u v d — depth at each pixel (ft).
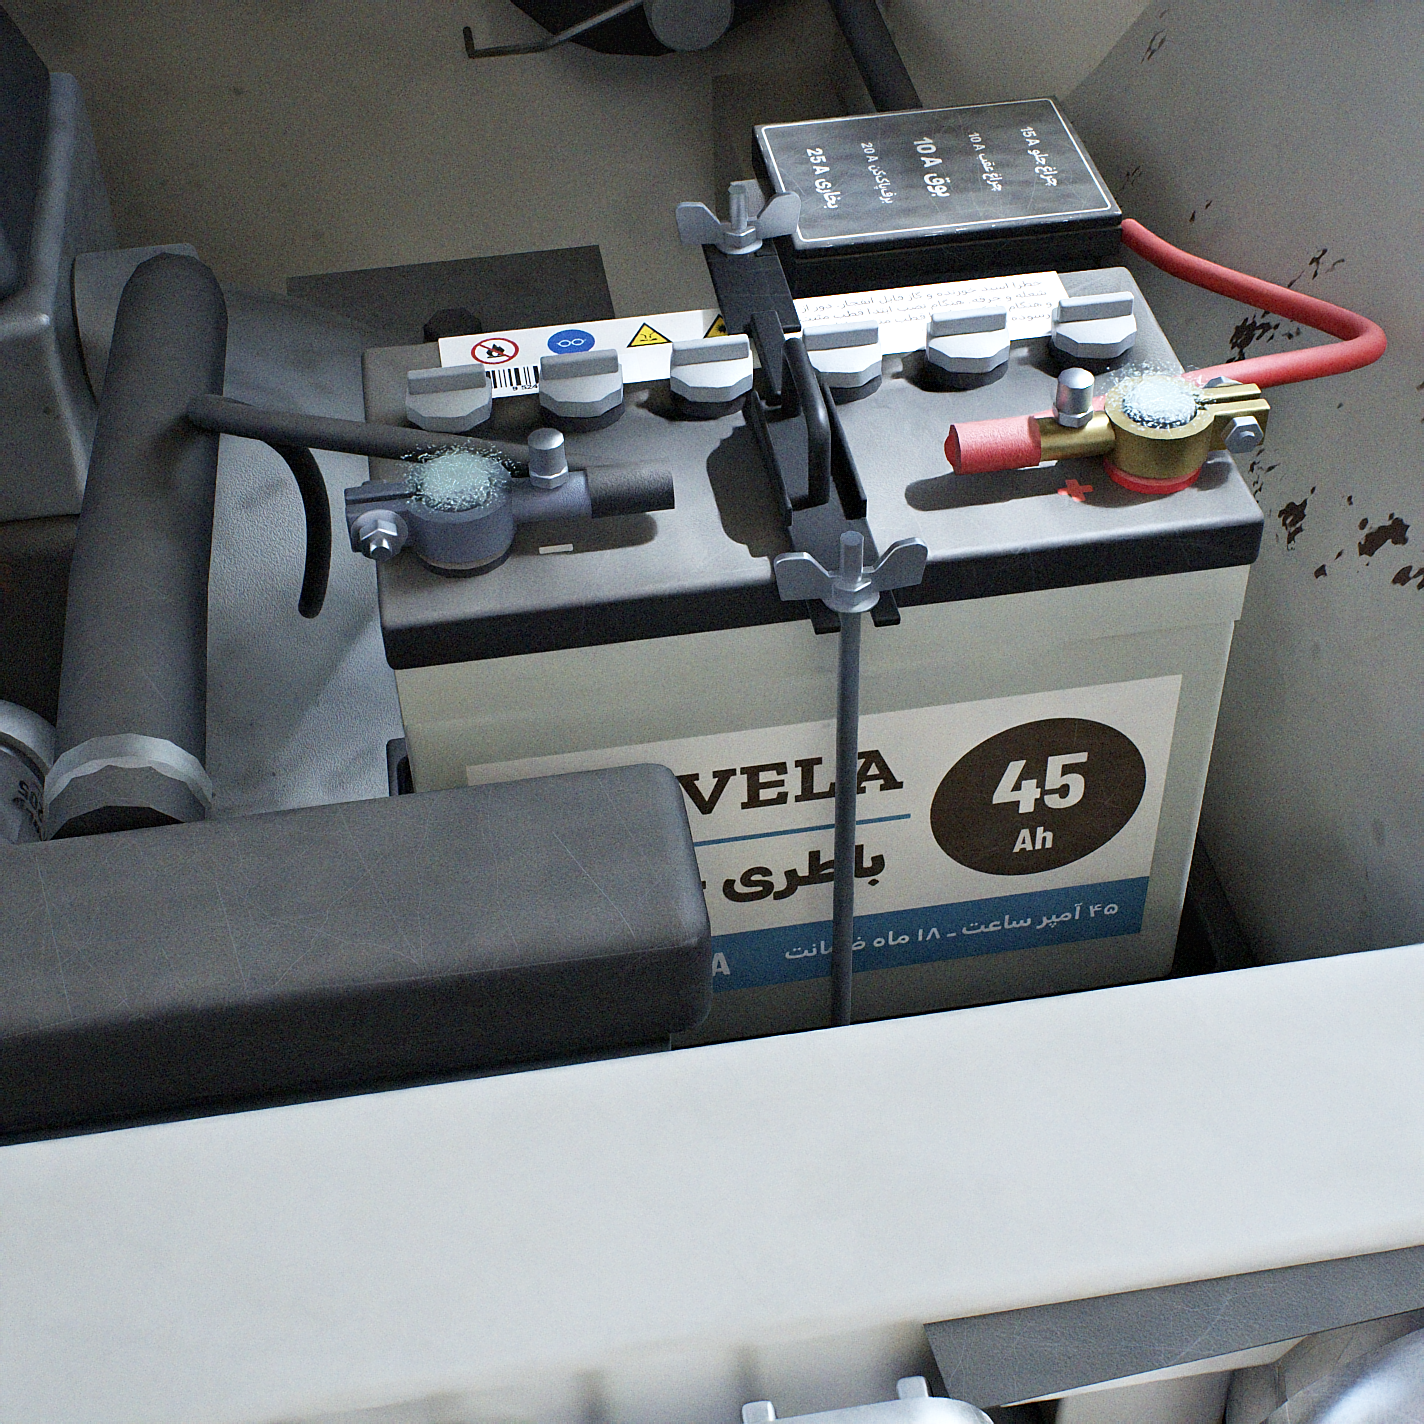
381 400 2.096
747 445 2.030
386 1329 1.379
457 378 2.029
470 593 1.886
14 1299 1.401
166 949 1.611
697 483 1.990
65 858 1.679
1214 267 2.500
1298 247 2.514
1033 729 2.080
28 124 2.759
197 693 1.859
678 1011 1.671
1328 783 2.283
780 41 4.226
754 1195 1.444
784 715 2.016
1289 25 2.650
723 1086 1.509
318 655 2.942
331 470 2.999
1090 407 1.931
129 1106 1.646
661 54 3.960
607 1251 1.416
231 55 4.069
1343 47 2.561
